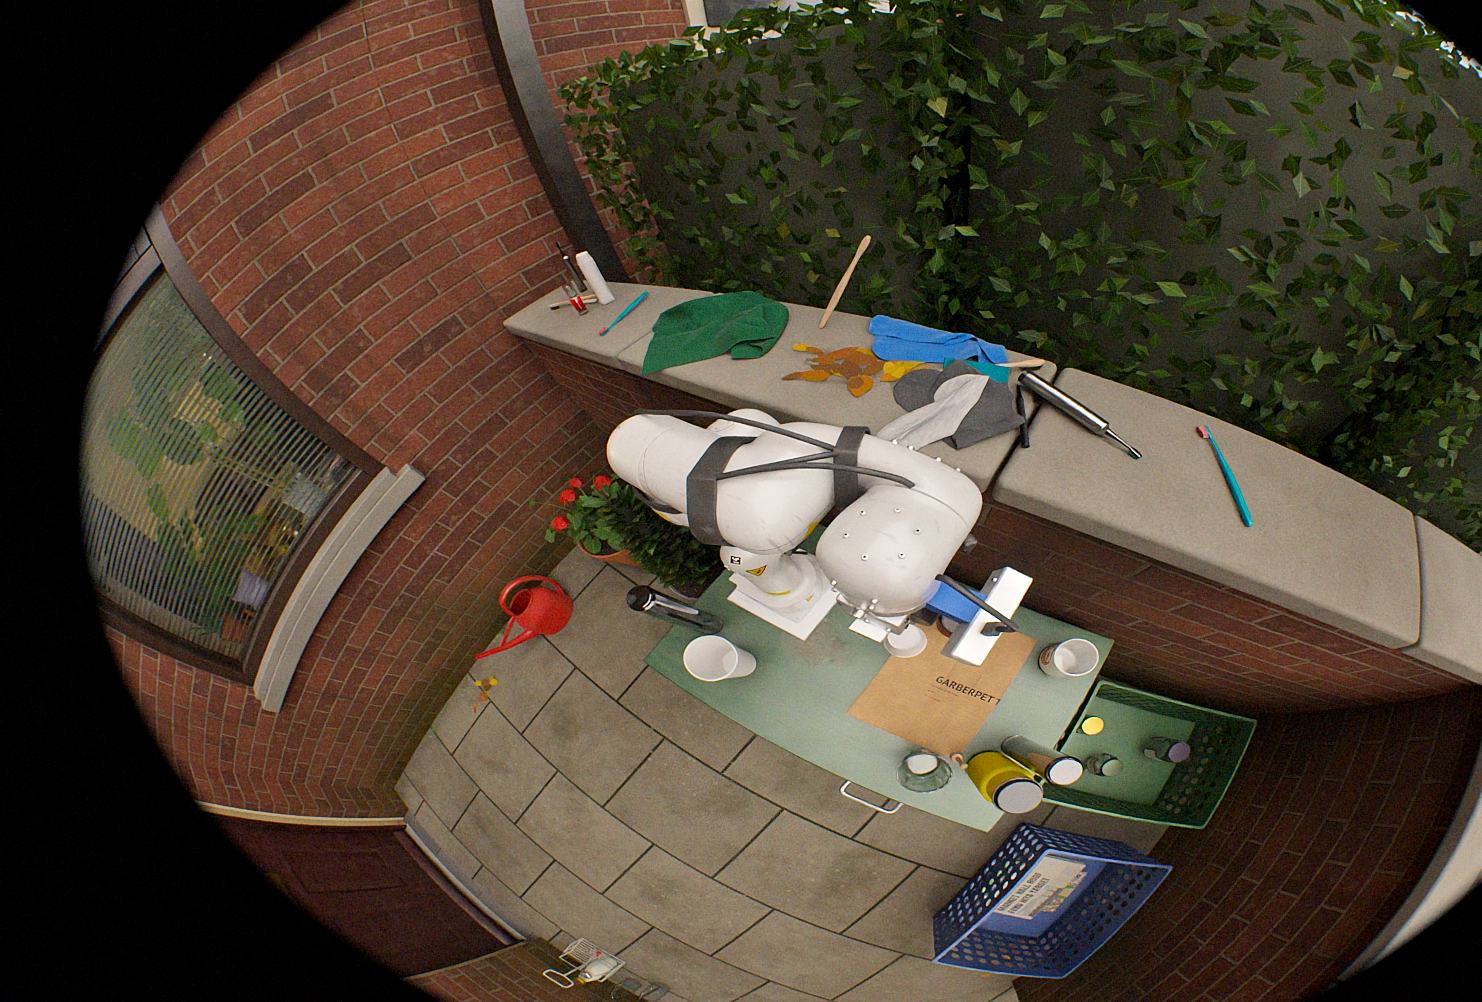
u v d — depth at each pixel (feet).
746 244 2.505
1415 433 1.058
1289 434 1.751
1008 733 1.962
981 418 1.634
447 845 1.756
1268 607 1.338
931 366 1.874
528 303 3.040
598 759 3.192
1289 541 1.188
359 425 2.051
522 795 2.701
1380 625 0.889
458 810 2.277
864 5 0.655
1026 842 2.255
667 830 2.685
